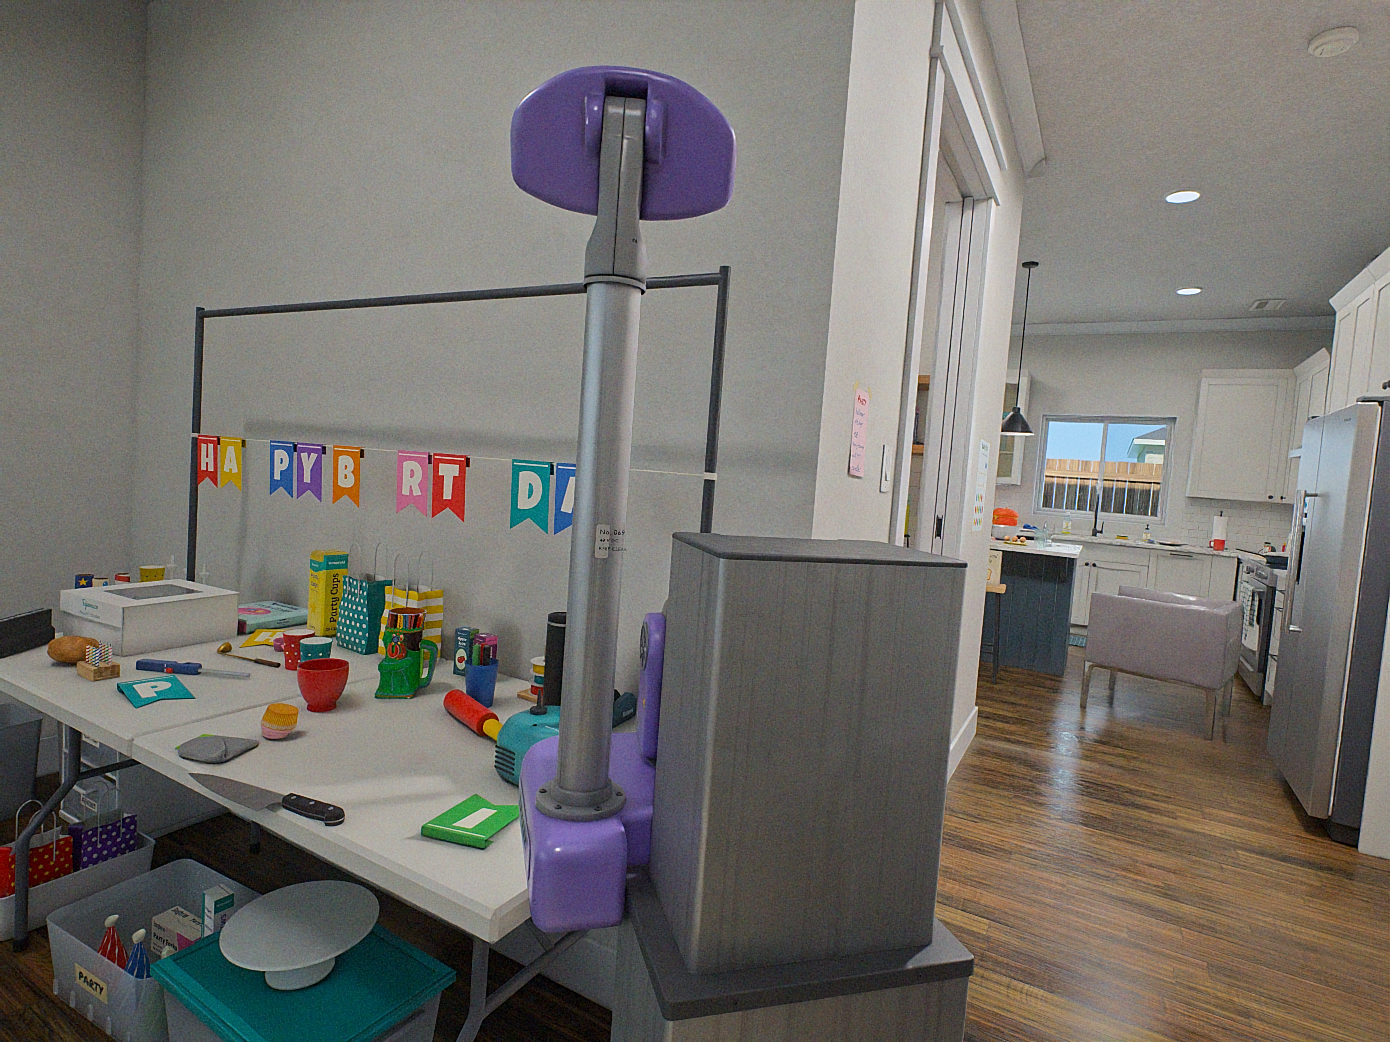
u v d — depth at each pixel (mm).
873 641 593
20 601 2635
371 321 2192
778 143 1549
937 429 3022
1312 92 3013
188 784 1264
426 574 2089
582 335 1808
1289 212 4245
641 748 843
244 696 1615
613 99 683
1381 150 3449
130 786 2287
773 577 564
